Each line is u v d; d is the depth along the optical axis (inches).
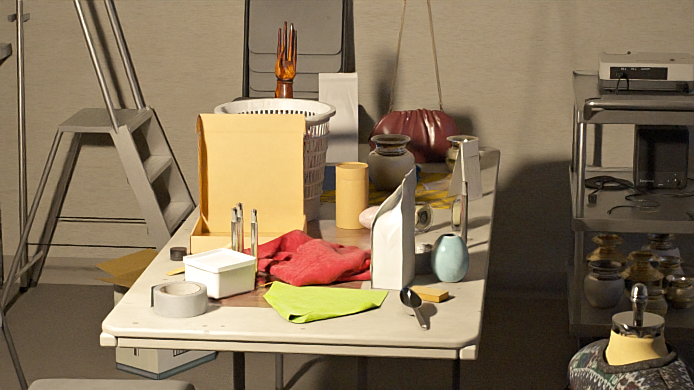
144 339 132.38
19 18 236.66
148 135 236.05
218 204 159.48
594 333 202.69
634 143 218.11
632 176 223.90
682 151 214.81
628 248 236.28
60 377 207.20
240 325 132.86
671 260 220.61
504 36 231.30
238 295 140.54
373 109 235.67
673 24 228.42
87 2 236.61
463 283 144.02
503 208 236.91
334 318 134.58
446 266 143.19
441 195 174.87
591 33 229.91
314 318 133.63
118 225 243.74
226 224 159.90
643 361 130.16
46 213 244.52
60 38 238.24
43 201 244.15
